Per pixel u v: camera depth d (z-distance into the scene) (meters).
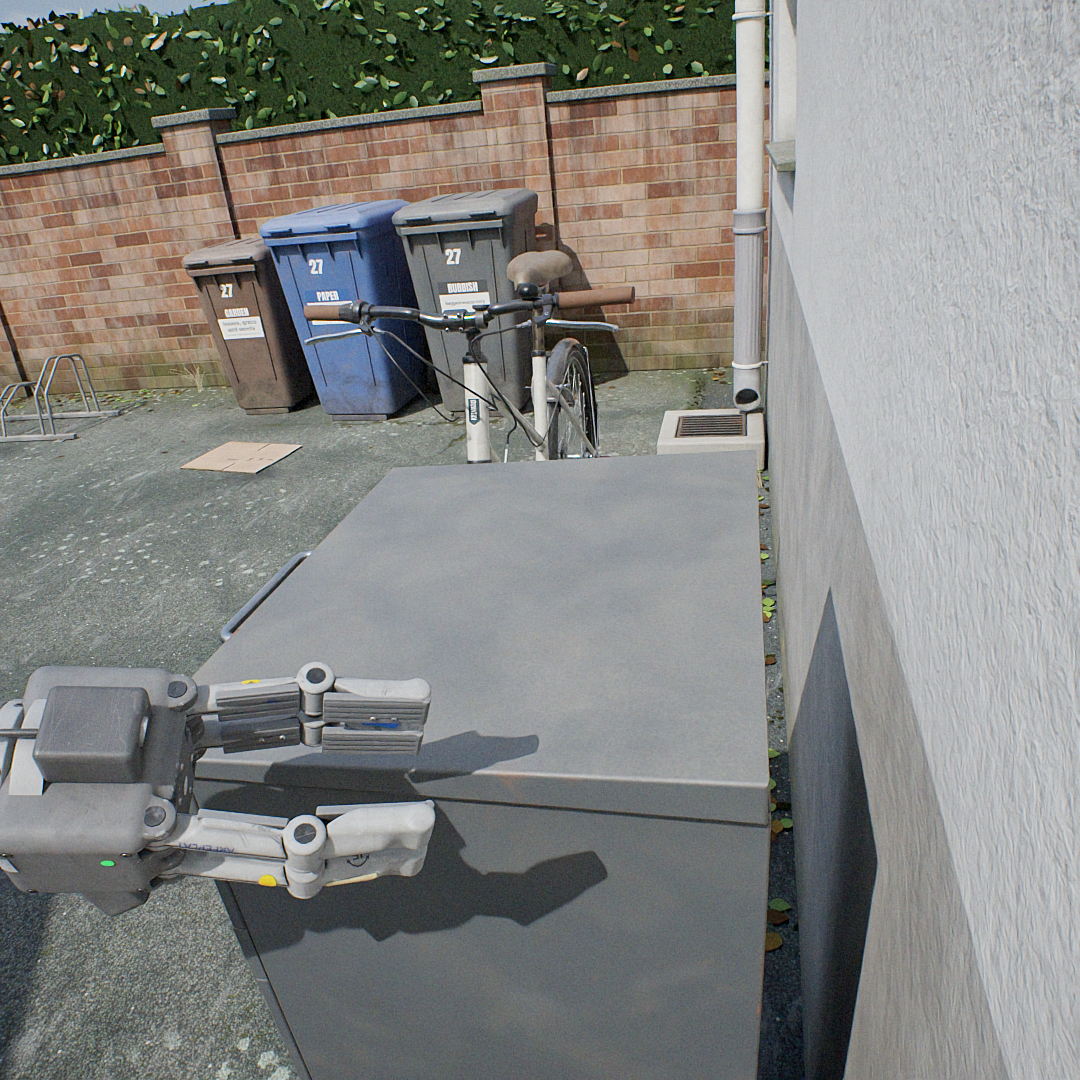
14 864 0.304
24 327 5.511
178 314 5.239
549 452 2.295
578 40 4.533
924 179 0.522
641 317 4.672
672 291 4.573
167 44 4.946
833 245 1.062
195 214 4.866
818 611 1.208
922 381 0.535
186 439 4.459
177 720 0.343
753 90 3.065
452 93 4.768
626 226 4.464
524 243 4.073
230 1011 1.442
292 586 0.663
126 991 1.492
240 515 3.448
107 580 3.023
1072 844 0.279
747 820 0.418
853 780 0.829
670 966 0.494
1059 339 0.298
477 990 0.544
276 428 4.481
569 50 4.566
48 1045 1.411
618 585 0.596
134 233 5.039
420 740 0.395
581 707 0.477
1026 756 0.329
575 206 4.468
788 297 2.085
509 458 3.753
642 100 4.164
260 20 4.781
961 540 0.437
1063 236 0.292
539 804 0.442
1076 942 0.273
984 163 0.389
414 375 4.599
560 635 0.547
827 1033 0.979
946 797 0.458
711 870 0.450
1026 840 0.325
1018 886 0.332
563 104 4.245
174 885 1.713
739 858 0.442
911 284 0.569
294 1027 0.616
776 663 2.209
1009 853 0.346
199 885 1.708
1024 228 0.334
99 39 5.002
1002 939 0.350
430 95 4.801
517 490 0.782
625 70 4.552
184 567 3.058
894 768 0.614
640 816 0.442
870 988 0.686
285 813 0.499
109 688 0.318
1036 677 0.321
